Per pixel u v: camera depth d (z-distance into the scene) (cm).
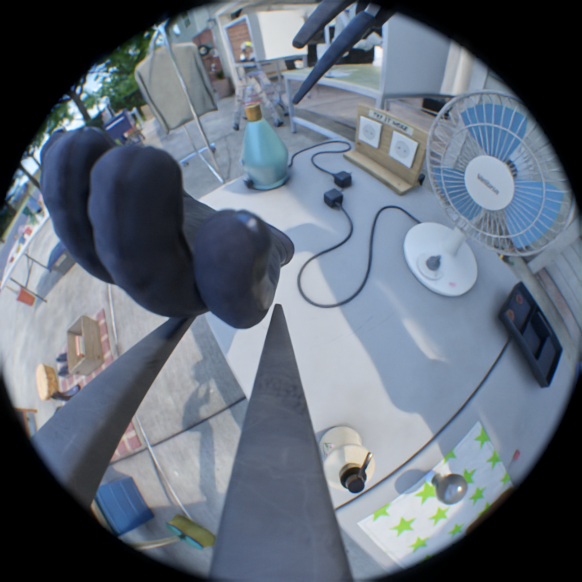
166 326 9.1
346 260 46.3
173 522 64.5
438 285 39.2
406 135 42.3
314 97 281.3
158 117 104.4
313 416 34.0
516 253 21.7
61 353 117.0
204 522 70.9
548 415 21.2
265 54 185.7
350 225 49.6
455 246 36.6
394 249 46.1
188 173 204.1
